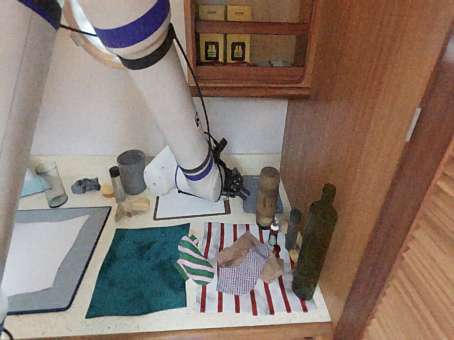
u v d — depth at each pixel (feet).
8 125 1.074
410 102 1.303
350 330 1.835
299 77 2.622
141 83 1.425
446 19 1.098
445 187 1.087
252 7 2.882
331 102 2.174
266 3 2.872
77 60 3.047
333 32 2.128
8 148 1.091
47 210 3.108
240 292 2.354
